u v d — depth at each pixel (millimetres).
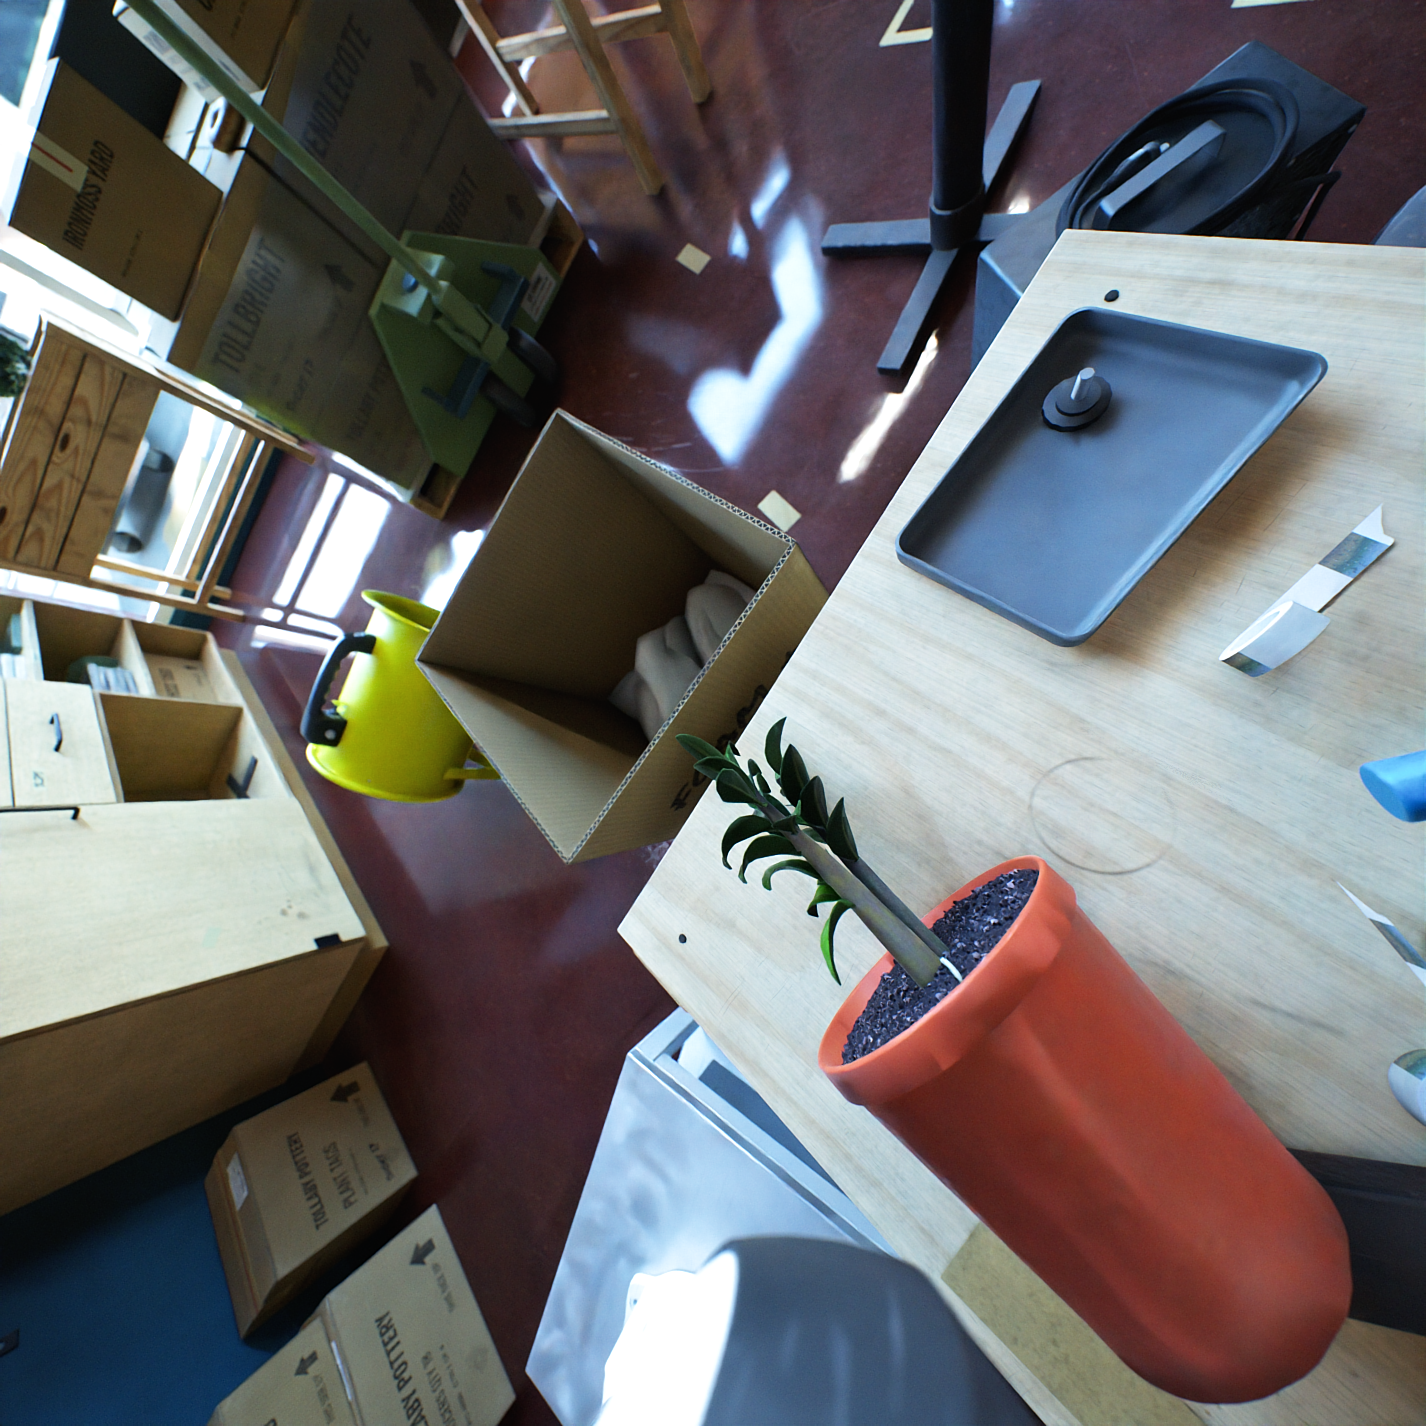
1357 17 713
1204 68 794
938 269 920
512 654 711
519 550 615
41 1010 895
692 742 272
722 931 370
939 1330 78
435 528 1670
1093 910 270
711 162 1286
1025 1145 164
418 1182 1296
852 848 272
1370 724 231
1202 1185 154
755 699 527
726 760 267
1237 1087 236
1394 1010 217
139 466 3009
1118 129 841
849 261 1054
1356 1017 222
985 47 670
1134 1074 165
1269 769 245
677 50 1244
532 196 1375
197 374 1113
